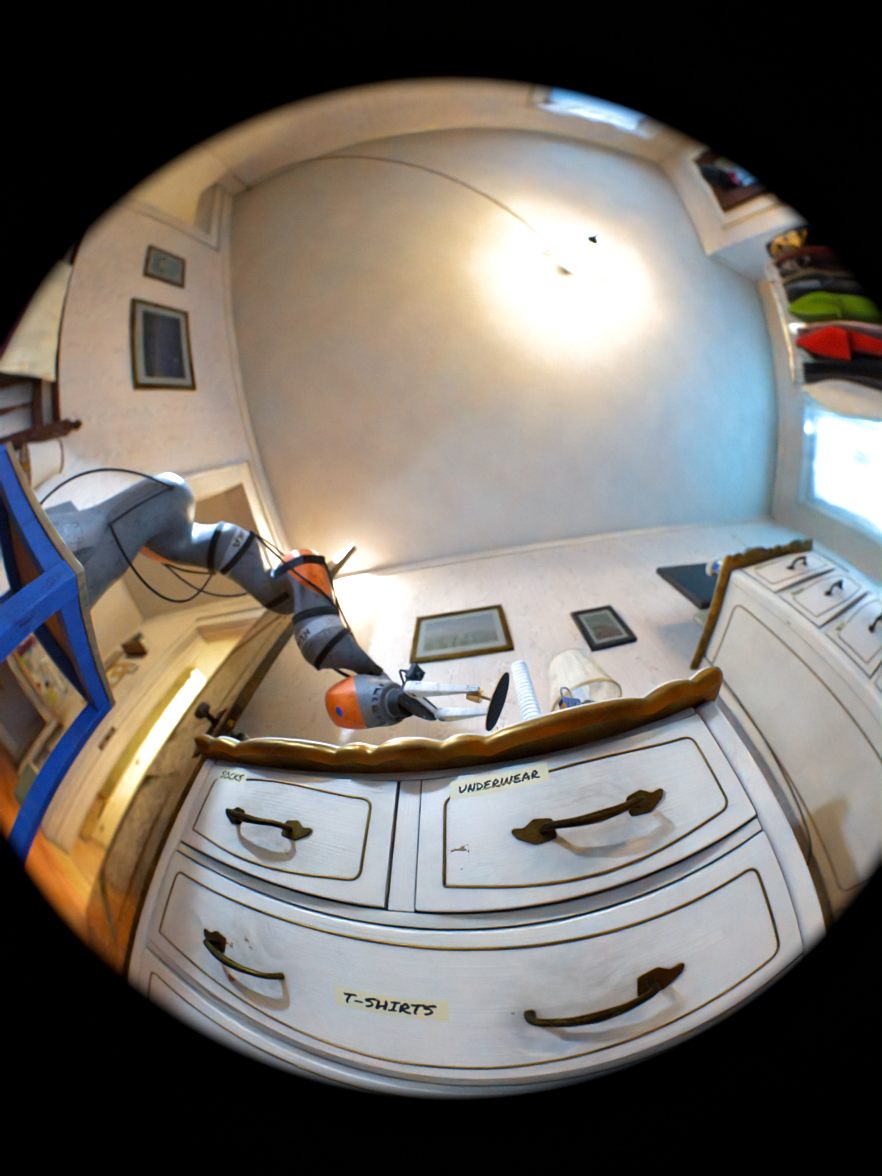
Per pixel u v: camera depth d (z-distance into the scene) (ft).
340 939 0.404
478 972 0.307
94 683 0.742
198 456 3.571
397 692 1.800
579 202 2.210
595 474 5.619
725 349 3.645
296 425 5.070
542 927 0.402
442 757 0.973
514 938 0.389
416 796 0.912
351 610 5.337
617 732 0.924
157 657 4.941
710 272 2.485
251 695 1.984
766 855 0.269
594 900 0.449
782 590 1.447
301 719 3.085
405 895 0.578
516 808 0.764
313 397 4.812
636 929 0.304
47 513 0.582
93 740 2.317
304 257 3.087
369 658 2.306
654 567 4.678
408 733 2.769
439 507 6.029
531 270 3.486
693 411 4.669
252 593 2.213
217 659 8.337
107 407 1.571
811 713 0.906
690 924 0.237
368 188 2.126
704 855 0.412
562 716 0.909
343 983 0.261
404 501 5.958
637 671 2.826
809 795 0.668
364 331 4.203
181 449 3.161
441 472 5.674
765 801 0.418
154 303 1.521
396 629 4.520
